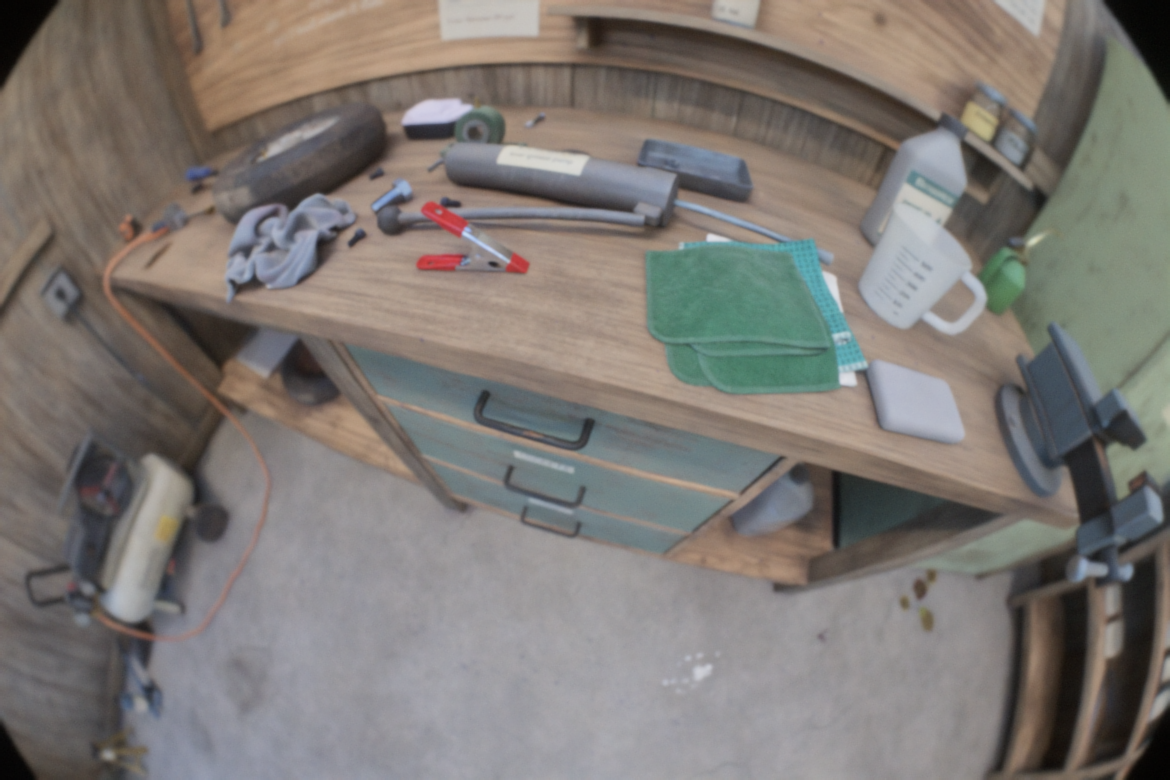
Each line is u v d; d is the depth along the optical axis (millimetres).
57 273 319
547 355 271
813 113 479
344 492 1098
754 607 955
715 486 463
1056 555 793
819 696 786
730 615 946
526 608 955
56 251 301
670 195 324
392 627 893
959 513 398
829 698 778
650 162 454
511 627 925
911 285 266
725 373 262
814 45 364
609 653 895
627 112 600
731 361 265
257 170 334
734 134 574
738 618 940
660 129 557
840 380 264
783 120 513
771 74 440
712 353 267
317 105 651
